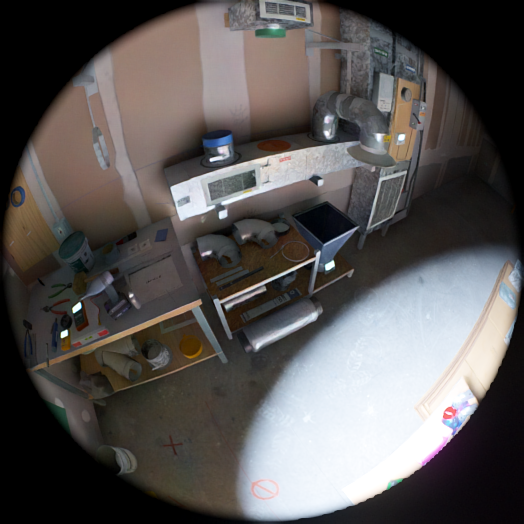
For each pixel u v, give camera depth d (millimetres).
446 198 2994
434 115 1900
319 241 1587
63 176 844
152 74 777
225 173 1077
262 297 1843
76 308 884
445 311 1689
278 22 605
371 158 991
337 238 1602
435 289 1870
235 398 1409
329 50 1030
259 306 1766
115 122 849
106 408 1256
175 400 1383
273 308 1771
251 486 942
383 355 1529
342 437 1151
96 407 1242
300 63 1054
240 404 1379
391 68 949
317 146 1223
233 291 1383
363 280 2024
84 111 706
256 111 1193
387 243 2325
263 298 1836
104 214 1135
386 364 1475
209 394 1428
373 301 1867
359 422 1207
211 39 765
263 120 1254
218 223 1619
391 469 456
